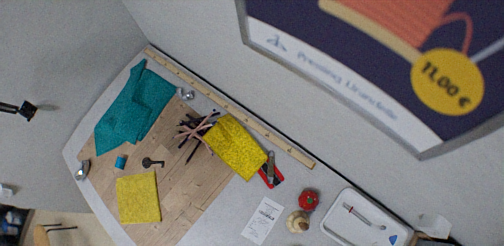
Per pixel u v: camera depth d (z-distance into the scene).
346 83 0.315
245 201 0.690
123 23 0.830
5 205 1.188
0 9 0.258
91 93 0.894
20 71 0.476
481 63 0.108
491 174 0.163
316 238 0.617
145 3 0.606
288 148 0.731
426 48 0.160
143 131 0.814
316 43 0.291
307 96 0.455
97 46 0.781
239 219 0.669
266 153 0.744
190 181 0.732
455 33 0.117
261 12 0.312
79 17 0.614
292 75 0.427
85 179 0.771
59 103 0.740
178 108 0.844
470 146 0.187
